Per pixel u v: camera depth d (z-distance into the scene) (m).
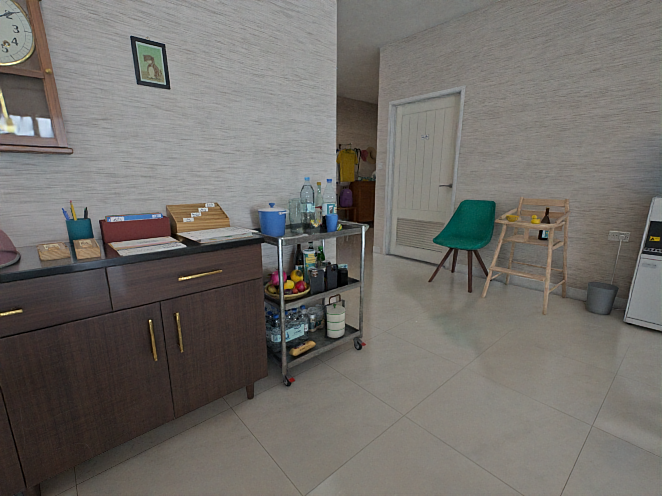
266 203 1.938
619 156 2.628
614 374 1.867
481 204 3.428
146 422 1.267
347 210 7.428
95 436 1.158
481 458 1.311
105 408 1.162
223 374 1.454
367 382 1.783
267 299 1.760
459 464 1.284
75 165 1.326
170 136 1.535
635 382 1.798
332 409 1.579
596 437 1.422
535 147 3.047
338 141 6.884
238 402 1.629
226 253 1.360
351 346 2.156
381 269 3.922
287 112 1.925
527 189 3.149
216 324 1.388
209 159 1.672
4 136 1.100
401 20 3.454
